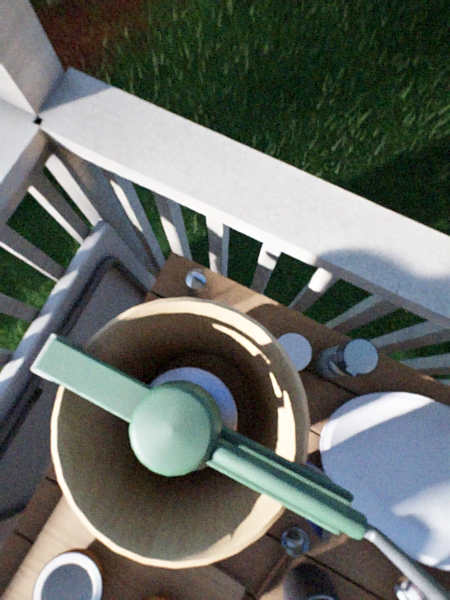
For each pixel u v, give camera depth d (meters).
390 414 0.654
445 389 0.676
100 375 0.355
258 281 0.884
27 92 0.535
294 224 0.529
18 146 0.556
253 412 0.640
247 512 0.388
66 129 0.562
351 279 0.534
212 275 0.722
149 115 0.568
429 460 0.642
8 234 0.664
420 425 0.655
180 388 0.319
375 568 0.614
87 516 0.354
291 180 0.544
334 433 0.636
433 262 0.517
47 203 0.729
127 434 0.548
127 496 0.430
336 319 0.943
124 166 0.549
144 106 0.571
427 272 0.514
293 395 0.386
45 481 0.642
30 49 0.510
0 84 0.532
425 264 0.516
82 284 0.913
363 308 0.743
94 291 0.931
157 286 0.717
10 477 0.987
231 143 0.557
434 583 0.227
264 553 0.618
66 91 0.576
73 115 0.567
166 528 0.396
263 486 0.311
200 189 0.541
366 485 0.633
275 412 0.477
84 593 0.572
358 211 0.534
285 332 0.698
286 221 0.530
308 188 0.541
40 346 0.866
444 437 0.650
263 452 0.340
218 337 0.512
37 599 0.539
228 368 0.664
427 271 0.514
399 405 0.649
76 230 0.860
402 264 0.516
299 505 0.307
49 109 0.569
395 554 0.268
